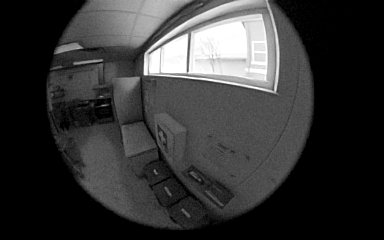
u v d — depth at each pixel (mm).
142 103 2092
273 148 186
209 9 343
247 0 166
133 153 1022
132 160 1018
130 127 1653
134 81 1740
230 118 376
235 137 353
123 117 1742
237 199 250
